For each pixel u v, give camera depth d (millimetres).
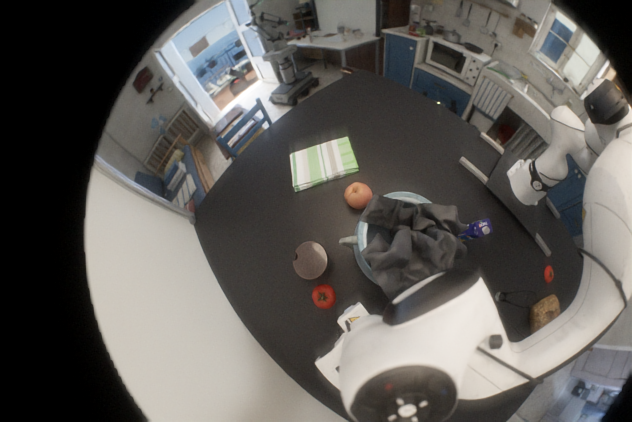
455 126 633
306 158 575
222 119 1304
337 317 474
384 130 618
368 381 81
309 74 1676
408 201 363
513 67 762
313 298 478
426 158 589
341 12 931
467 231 405
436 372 80
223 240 523
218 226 536
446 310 127
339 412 393
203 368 192
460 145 608
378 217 360
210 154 1690
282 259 510
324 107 658
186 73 734
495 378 108
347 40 1094
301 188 546
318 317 473
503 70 782
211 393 156
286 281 495
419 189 560
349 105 657
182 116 1153
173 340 164
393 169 577
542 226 534
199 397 119
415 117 639
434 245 293
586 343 53
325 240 524
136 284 124
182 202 1043
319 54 1892
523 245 517
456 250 293
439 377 79
